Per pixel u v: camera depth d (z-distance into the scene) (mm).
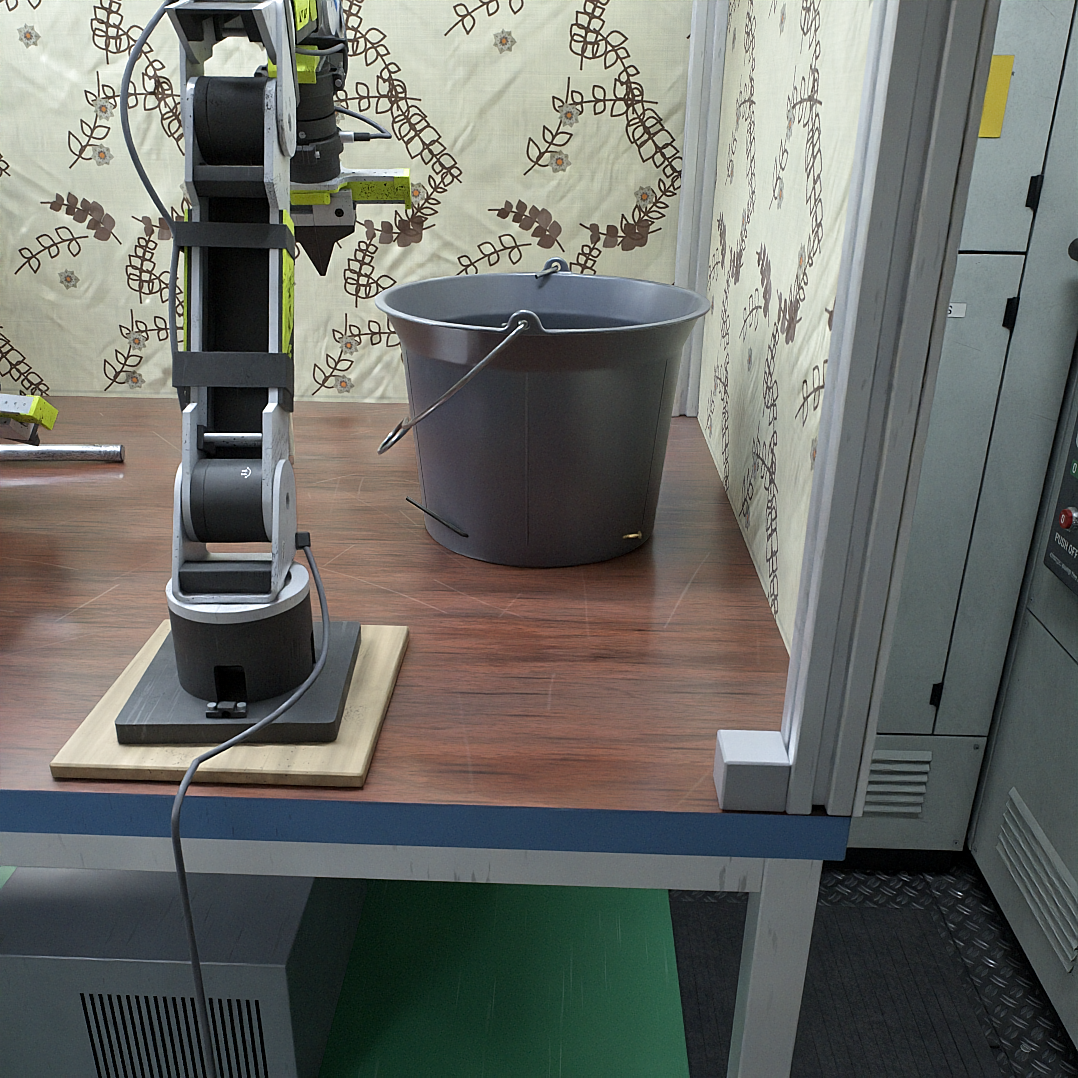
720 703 741
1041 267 1448
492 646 814
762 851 636
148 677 713
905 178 487
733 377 1115
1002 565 1630
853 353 512
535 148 1326
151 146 1343
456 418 906
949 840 1846
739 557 981
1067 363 1500
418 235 1375
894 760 1782
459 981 1380
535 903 1516
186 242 688
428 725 710
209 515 671
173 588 664
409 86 1303
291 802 635
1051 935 1540
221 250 724
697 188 1310
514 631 838
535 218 1361
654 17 1262
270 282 693
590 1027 1314
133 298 1423
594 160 1329
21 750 677
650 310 1052
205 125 682
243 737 642
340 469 1201
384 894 1529
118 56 1301
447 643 818
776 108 914
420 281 1045
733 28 1179
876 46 480
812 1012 1617
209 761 649
